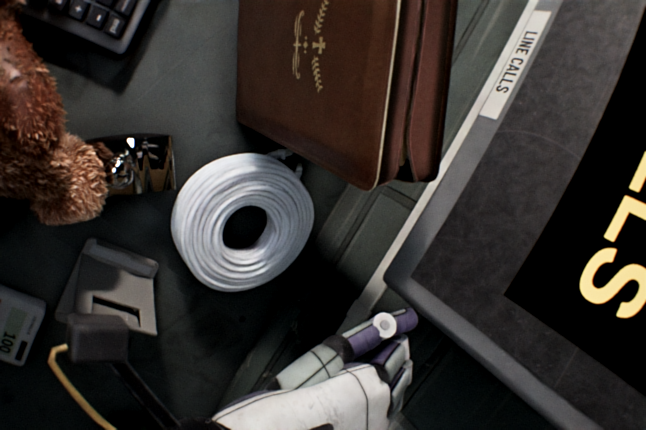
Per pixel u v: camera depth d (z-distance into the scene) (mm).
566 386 184
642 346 158
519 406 281
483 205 262
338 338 218
